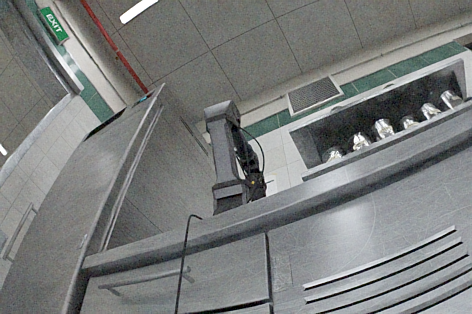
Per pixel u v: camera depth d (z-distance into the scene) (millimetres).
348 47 2309
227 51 2349
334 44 2299
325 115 1372
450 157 388
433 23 2067
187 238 517
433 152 398
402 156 410
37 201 1214
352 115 1358
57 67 1613
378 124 1249
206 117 785
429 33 1977
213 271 469
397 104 1314
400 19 2107
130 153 1033
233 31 2241
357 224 403
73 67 1800
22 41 1396
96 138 1424
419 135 419
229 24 2203
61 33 1700
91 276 662
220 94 2597
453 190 348
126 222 874
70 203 955
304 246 423
